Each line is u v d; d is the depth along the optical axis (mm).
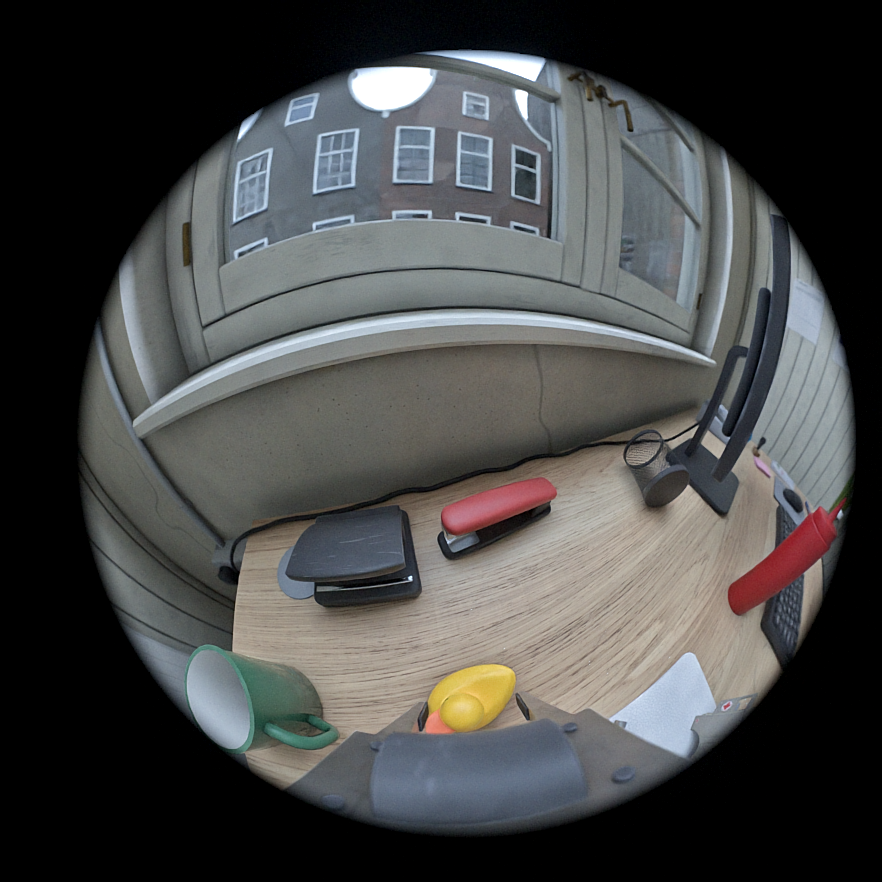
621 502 276
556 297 328
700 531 212
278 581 168
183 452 147
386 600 172
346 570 136
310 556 143
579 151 137
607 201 215
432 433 294
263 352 144
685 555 190
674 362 413
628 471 327
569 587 190
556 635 151
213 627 237
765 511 193
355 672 116
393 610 172
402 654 138
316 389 204
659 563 192
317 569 133
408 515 265
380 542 165
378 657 132
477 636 157
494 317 202
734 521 205
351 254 199
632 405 436
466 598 187
